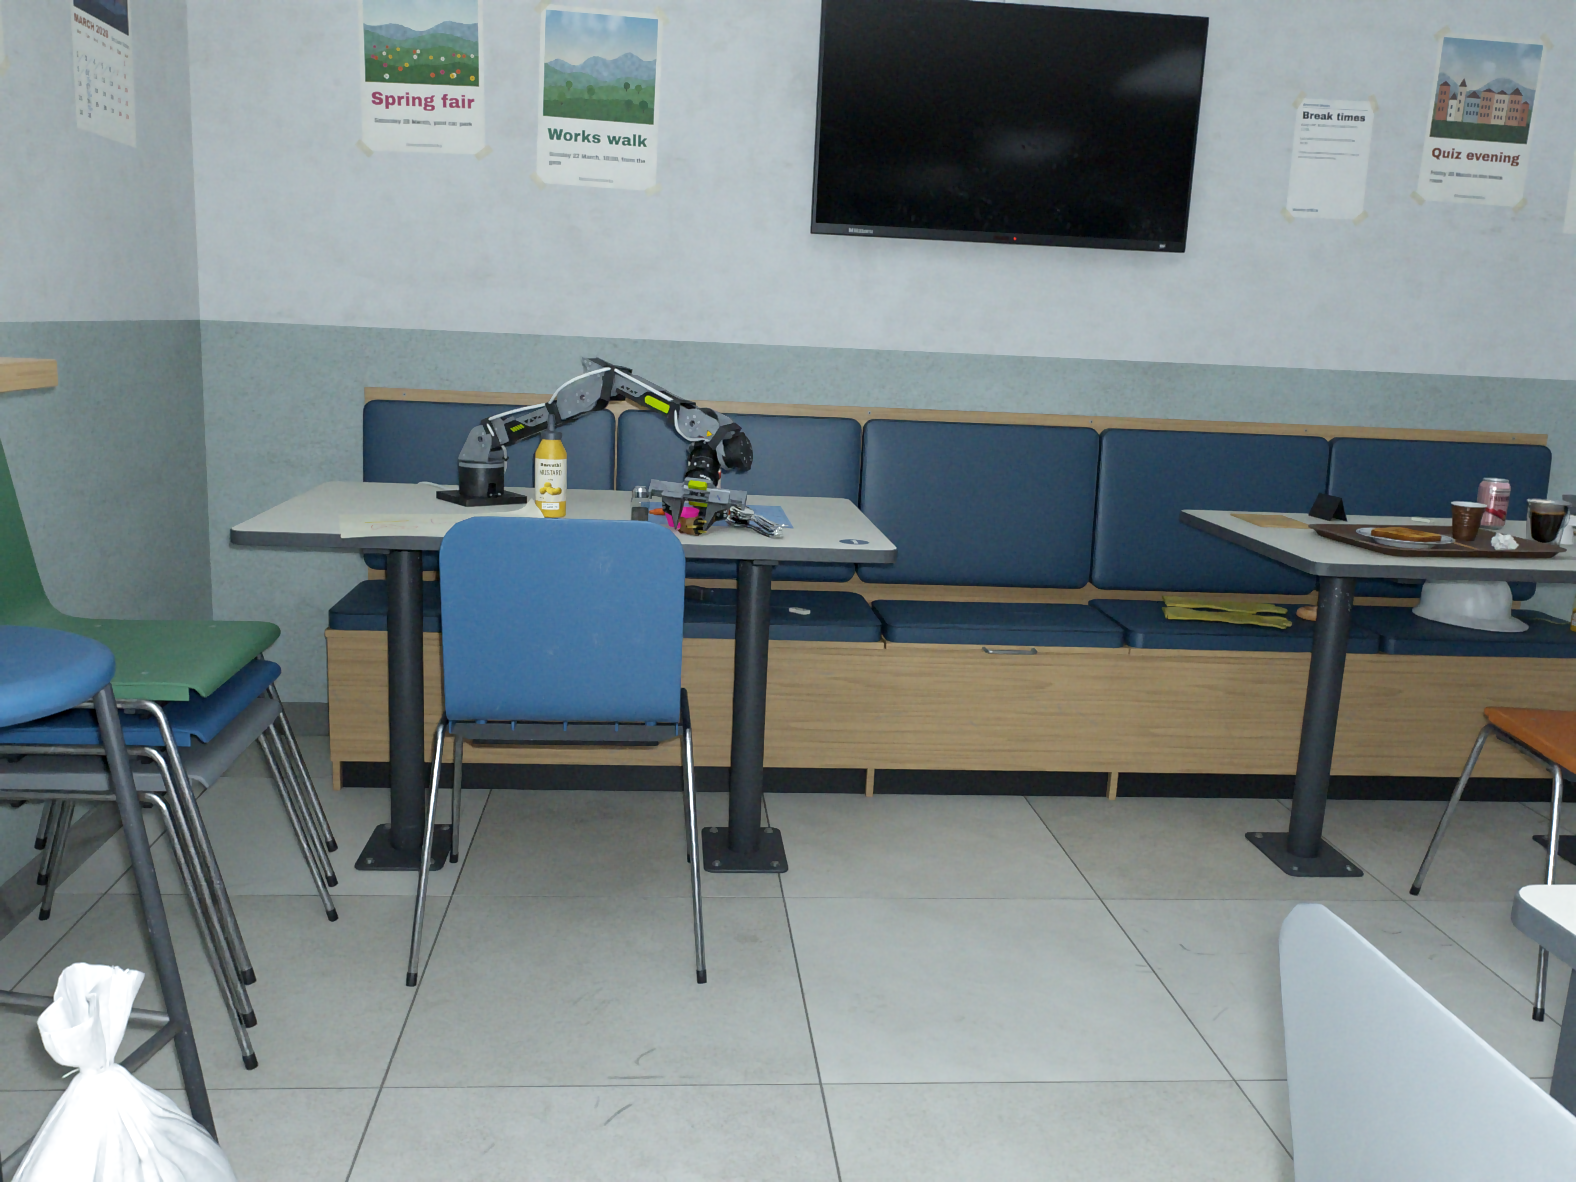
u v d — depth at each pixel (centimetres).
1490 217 350.4
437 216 327.7
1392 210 347.8
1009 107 326.1
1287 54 337.3
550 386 338.5
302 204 324.4
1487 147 346.5
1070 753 324.3
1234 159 341.6
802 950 243.7
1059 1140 190.0
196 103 317.6
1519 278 354.5
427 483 298.7
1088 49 324.9
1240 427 355.1
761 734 280.5
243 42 315.8
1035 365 348.1
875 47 320.5
